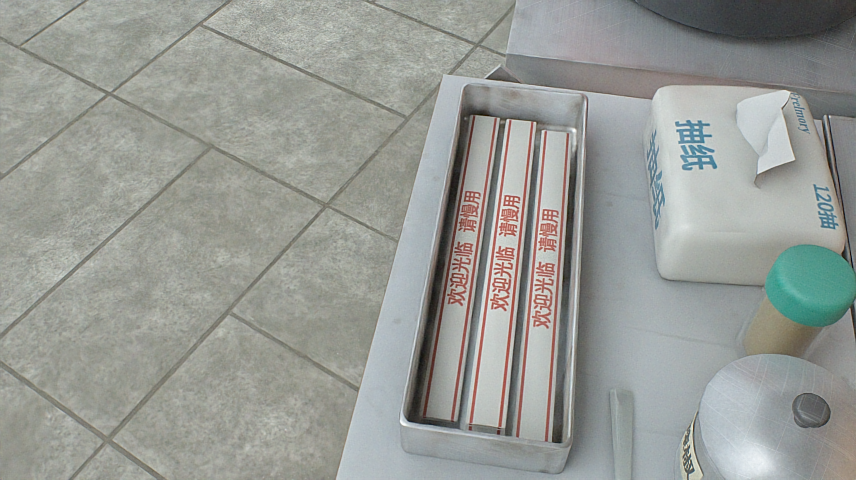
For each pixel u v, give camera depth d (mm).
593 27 655
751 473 360
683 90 531
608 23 658
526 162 543
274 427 1272
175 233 1510
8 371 1337
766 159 469
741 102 506
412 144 1648
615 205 543
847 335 480
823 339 479
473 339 478
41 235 1510
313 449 1249
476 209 522
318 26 1883
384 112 1705
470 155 552
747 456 362
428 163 567
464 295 483
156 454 1245
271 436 1262
